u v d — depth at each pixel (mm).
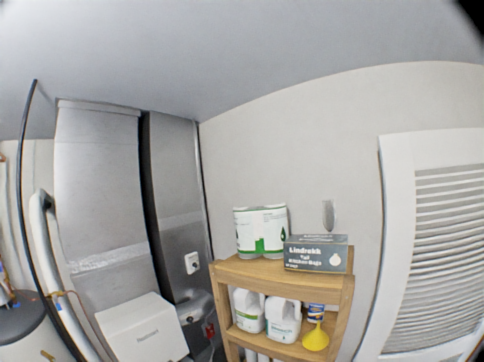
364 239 589
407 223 367
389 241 406
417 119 391
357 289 596
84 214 557
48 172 718
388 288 392
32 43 139
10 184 487
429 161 305
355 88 546
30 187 611
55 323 274
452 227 246
